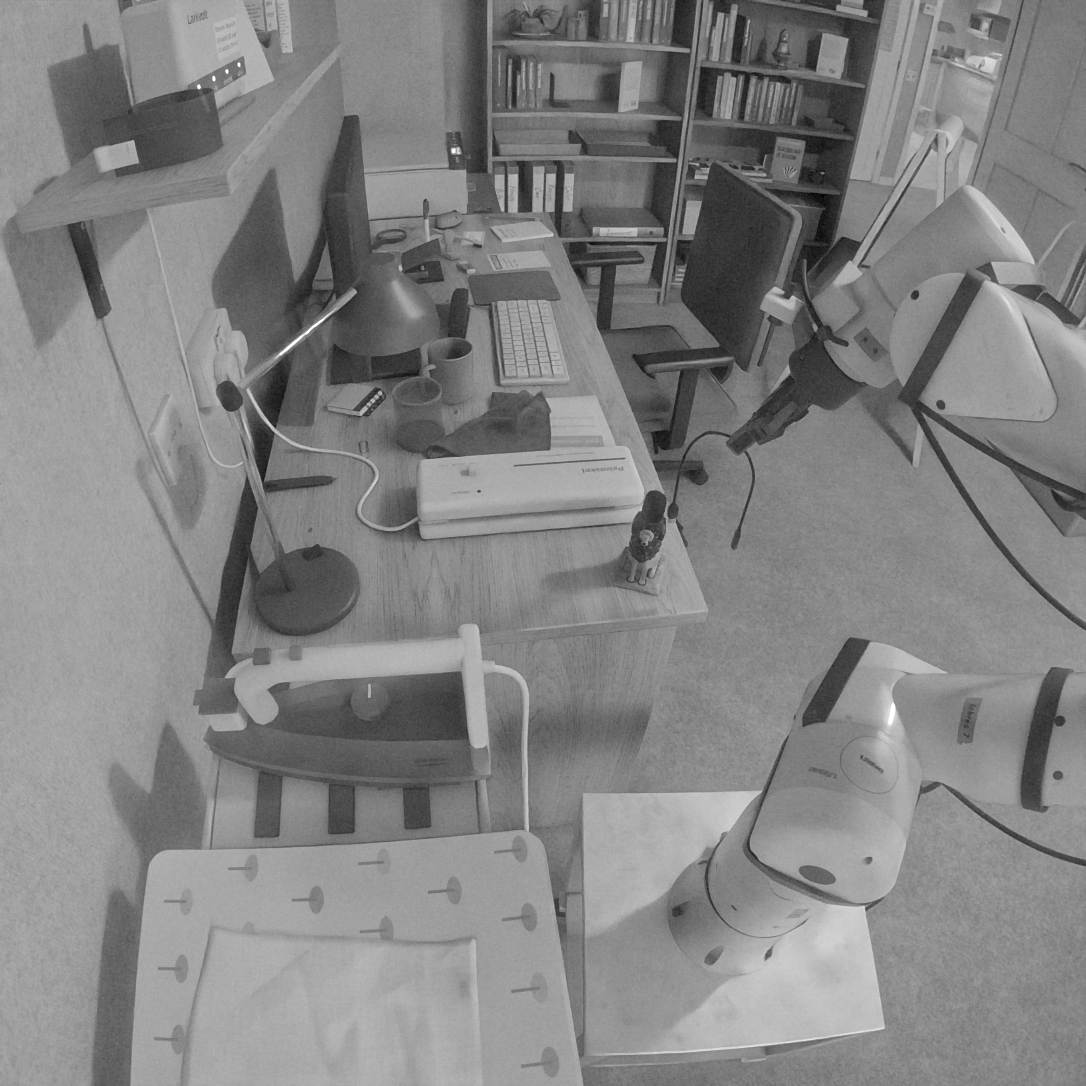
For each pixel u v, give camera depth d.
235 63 0.618
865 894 0.457
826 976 0.717
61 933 0.448
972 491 2.270
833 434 2.455
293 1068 0.421
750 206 1.534
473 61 2.463
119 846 0.581
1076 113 2.265
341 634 0.889
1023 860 1.345
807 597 1.908
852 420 2.527
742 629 1.825
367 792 0.611
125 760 0.627
